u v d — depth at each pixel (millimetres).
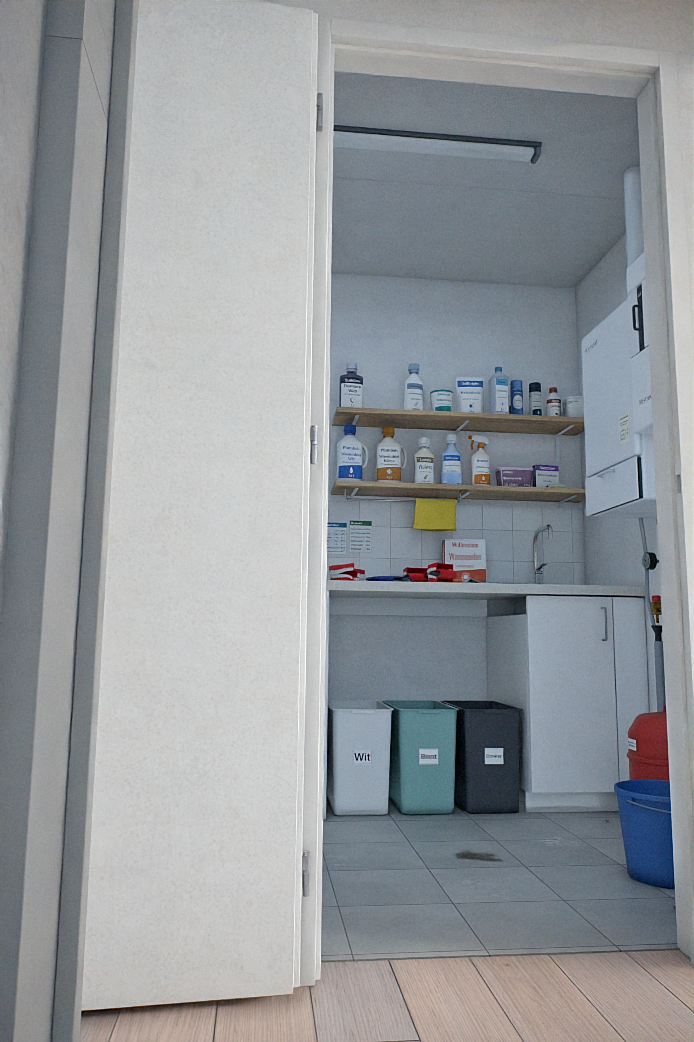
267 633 1554
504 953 1700
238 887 1475
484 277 3878
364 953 1691
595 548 3658
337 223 3383
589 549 3724
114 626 1498
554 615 3119
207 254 1642
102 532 473
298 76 1743
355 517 3678
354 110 2651
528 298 3950
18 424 403
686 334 1842
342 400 3607
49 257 417
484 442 3654
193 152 1668
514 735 3070
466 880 2202
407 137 2754
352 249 3610
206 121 1684
